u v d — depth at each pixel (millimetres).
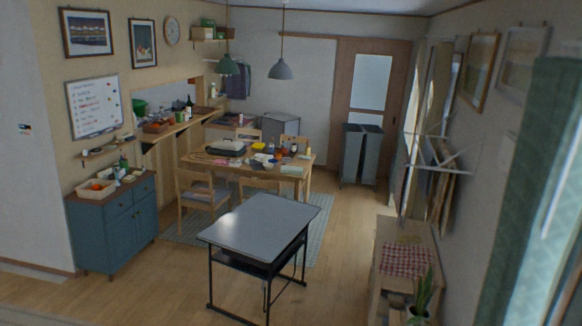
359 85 5423
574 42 964
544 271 904
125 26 3339
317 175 5723
